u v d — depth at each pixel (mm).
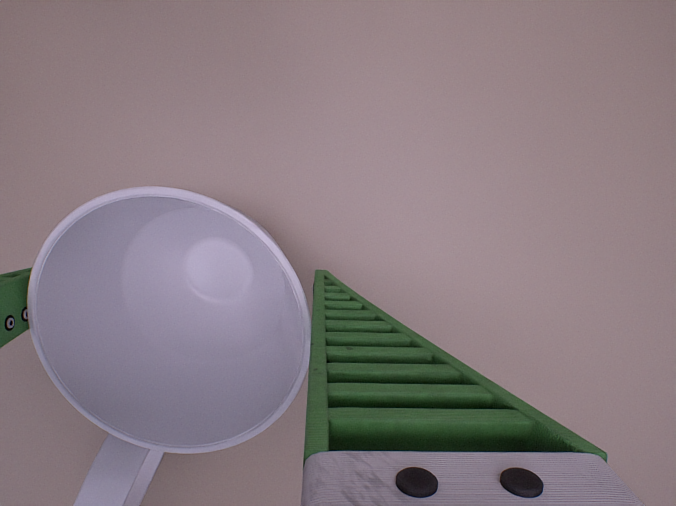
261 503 209
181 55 191
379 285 203
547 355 208
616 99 199
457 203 201
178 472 207
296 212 199
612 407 211
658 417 213
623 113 200
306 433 62
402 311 204
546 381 209
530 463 57
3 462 204
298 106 195
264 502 209
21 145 192
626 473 214
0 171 193
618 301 207
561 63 197
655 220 204
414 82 196
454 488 52
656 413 212
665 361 210
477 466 56
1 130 191
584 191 202
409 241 201
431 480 52
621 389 211
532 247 204
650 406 212
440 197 200
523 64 197
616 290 207
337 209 199
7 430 202
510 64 196
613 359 209
